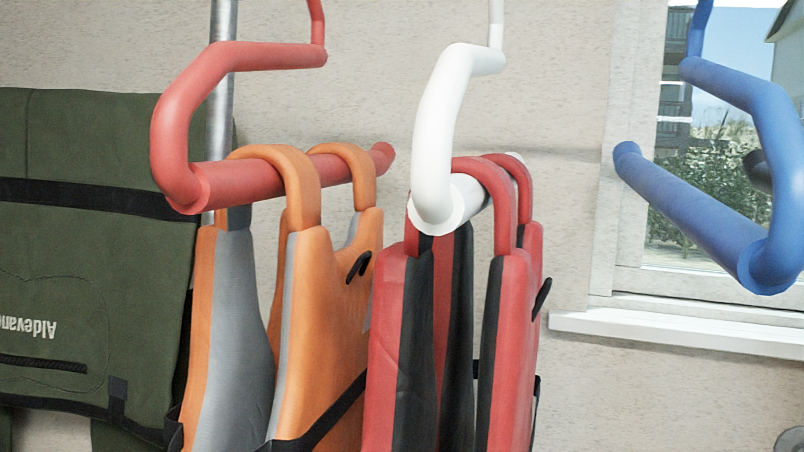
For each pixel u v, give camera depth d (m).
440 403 0.622
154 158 0.397
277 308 0.678
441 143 0.353
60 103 0.956
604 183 0.937
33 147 0.975
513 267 0.457
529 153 0.906
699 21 0.525
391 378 0.476
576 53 0.880
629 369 0.896
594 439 0.915
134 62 1.047
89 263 0.971
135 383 0.948
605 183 0.937
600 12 0.868
